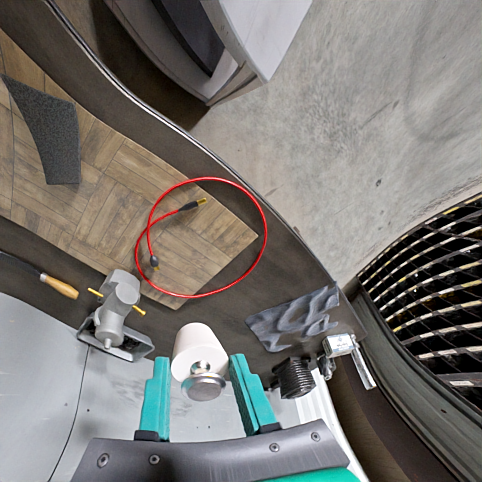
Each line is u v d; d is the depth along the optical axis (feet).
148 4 1.869
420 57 2.680
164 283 1.465
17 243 1.104
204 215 1.153
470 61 2.822
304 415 3.725
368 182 3.876
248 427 0.321
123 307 1.128
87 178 0.915
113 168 0.910
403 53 2.620
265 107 2.897
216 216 1.163
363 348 5.513
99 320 1.219
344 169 3.693
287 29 0.634
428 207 4.430
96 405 1.474
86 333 1.778
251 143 3.405
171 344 2.033
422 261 4.576
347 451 4.070
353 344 2.351
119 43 2.262
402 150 3.432
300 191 4.114
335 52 2.487
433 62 2.740
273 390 3.433
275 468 0.194
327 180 3.908
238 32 0.624
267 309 1.783
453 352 3.422
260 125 3.146
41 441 1.088
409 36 2.544
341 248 5.252
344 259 5.543
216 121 3.083
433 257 4.533
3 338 1.248
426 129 3.256
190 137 0.875
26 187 0.871
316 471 0.193
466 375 3.267
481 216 4.240
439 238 4.472
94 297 1.523
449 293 3.862
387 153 3.443
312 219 4.603
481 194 4.221
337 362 6.567
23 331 1.370
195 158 0.948
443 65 2.782
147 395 0.368
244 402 0.367
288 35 0.642
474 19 2.592
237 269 1.456
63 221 1.054
